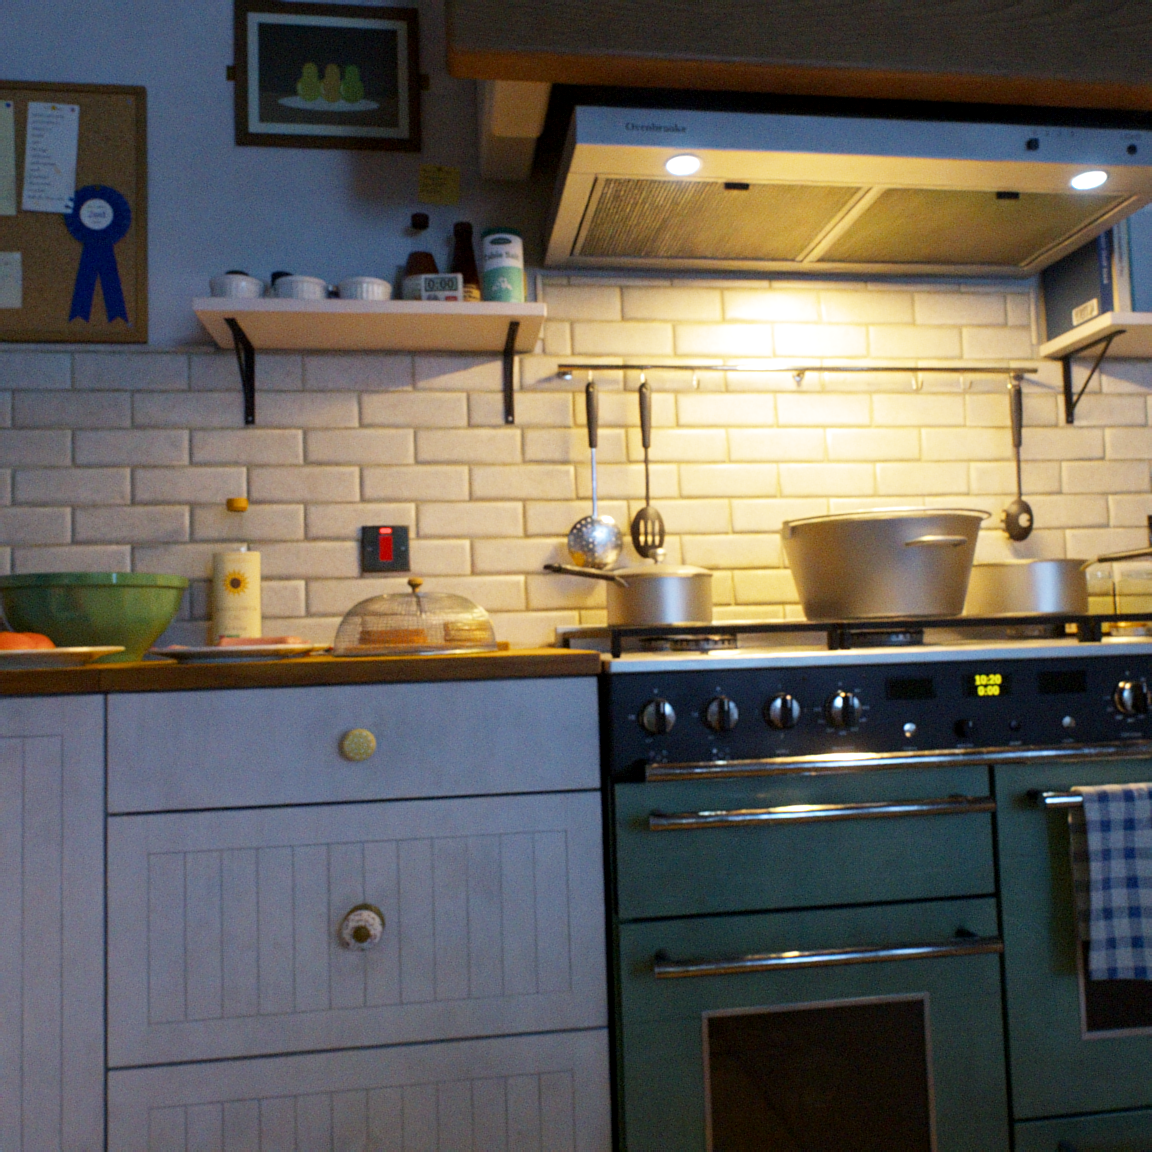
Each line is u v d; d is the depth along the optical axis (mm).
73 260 1752
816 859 1235
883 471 1937
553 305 1869
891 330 1959
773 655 1242
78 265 1752
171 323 1782
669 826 1151
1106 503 1999
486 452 1834
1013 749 1202
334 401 1803
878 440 1940
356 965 1187
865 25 1378
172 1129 1148
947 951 1186
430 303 1629
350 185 1842
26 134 1755
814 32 1367
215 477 1766
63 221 1754
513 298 1667
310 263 1822
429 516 1813
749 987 1213
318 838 1190
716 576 1879
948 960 1250
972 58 1397
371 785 1202
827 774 1245
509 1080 1202
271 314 1608
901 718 1262
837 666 1257
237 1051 1162
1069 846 1282
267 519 1773
